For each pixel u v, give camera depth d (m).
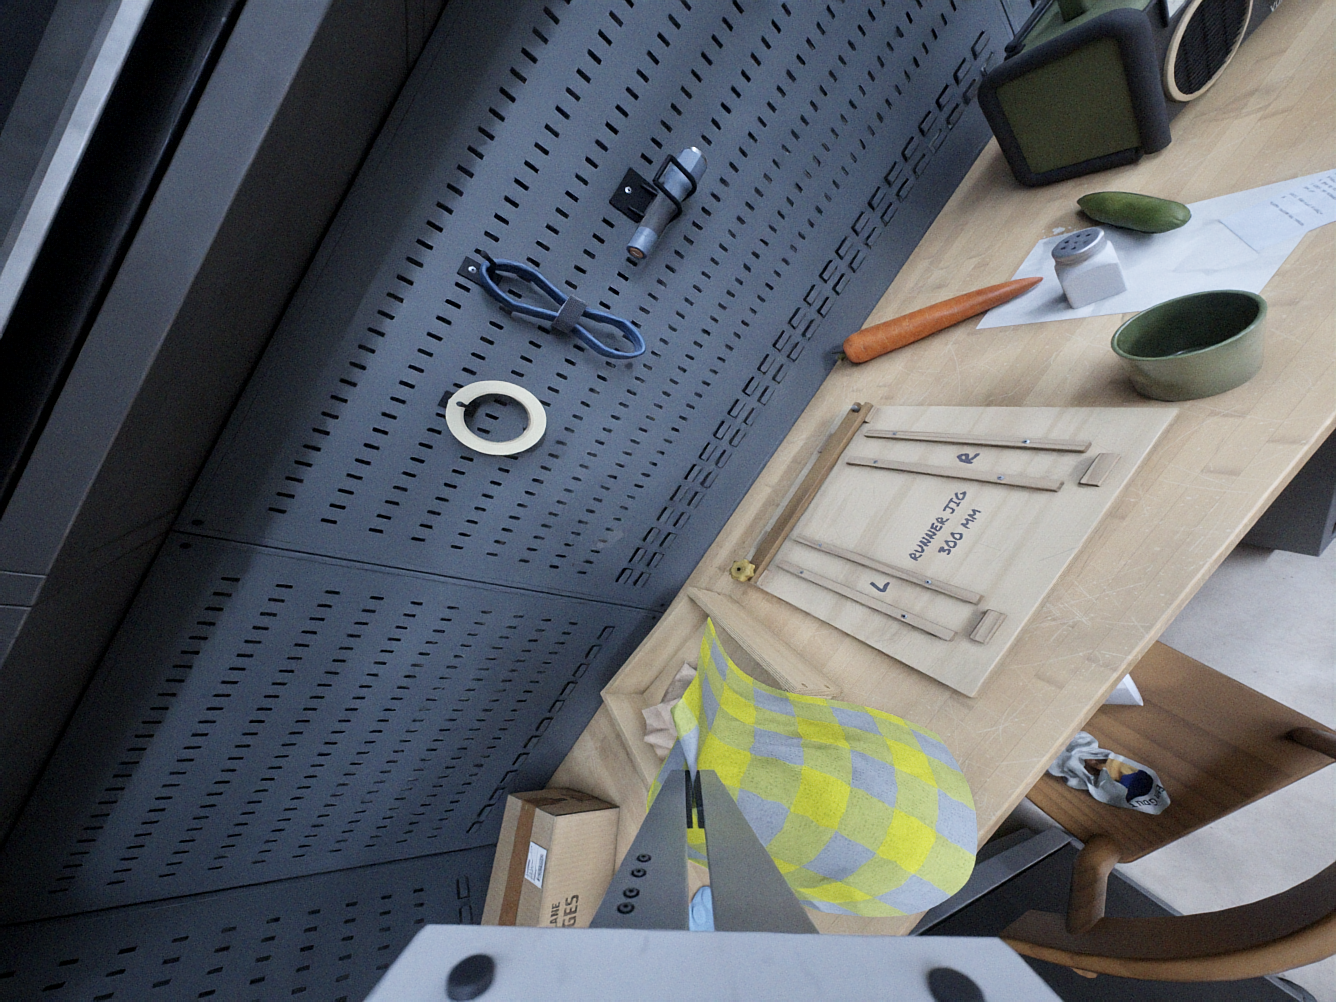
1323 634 0.814
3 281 0.222
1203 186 0.469
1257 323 0.325
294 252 0.389
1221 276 0.425
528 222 0.491
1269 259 0.404
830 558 0.595
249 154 0.259
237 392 0.441
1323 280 0.373
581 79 0.462
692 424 0.692
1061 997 0.496
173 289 0.267
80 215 0.242
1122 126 0.505
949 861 0.186
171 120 0.243
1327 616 0.819
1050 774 0.679
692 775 0.158
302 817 0.664
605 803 0.722
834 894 0.187
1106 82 0.472
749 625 0.616
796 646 0.596
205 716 0.547
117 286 0.257
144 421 0.303
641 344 0.544
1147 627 0.363
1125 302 0.477
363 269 0.445
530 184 0.478
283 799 0.638
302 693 0.589
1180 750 0.613
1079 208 0.562
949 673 0.437
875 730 0.234
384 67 0.360
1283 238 0.402
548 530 0.654
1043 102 0.517
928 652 0.459
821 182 0.626
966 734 0.421
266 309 0.398
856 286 0.726
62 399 0.265
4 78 0.216
